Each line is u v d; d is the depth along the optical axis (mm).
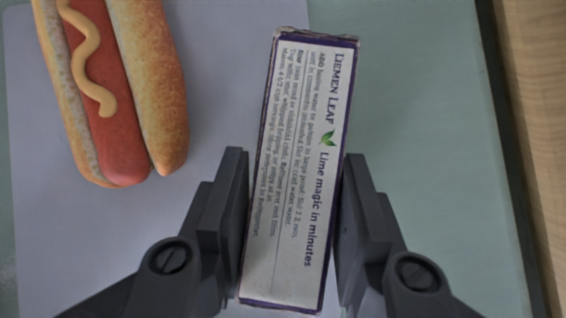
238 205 86
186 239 70
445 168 166
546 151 165
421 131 167
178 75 142
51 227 169
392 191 166
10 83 174
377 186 167
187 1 173
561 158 163
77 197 170
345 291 81
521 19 169
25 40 175
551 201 164
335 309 161
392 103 169
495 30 183
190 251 70
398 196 166
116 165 120
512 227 163
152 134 125
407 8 171
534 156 168
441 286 62
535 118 167
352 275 77
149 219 167
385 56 170
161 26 141
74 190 170
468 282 162
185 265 67
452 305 59
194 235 78
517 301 161
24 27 176
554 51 166
